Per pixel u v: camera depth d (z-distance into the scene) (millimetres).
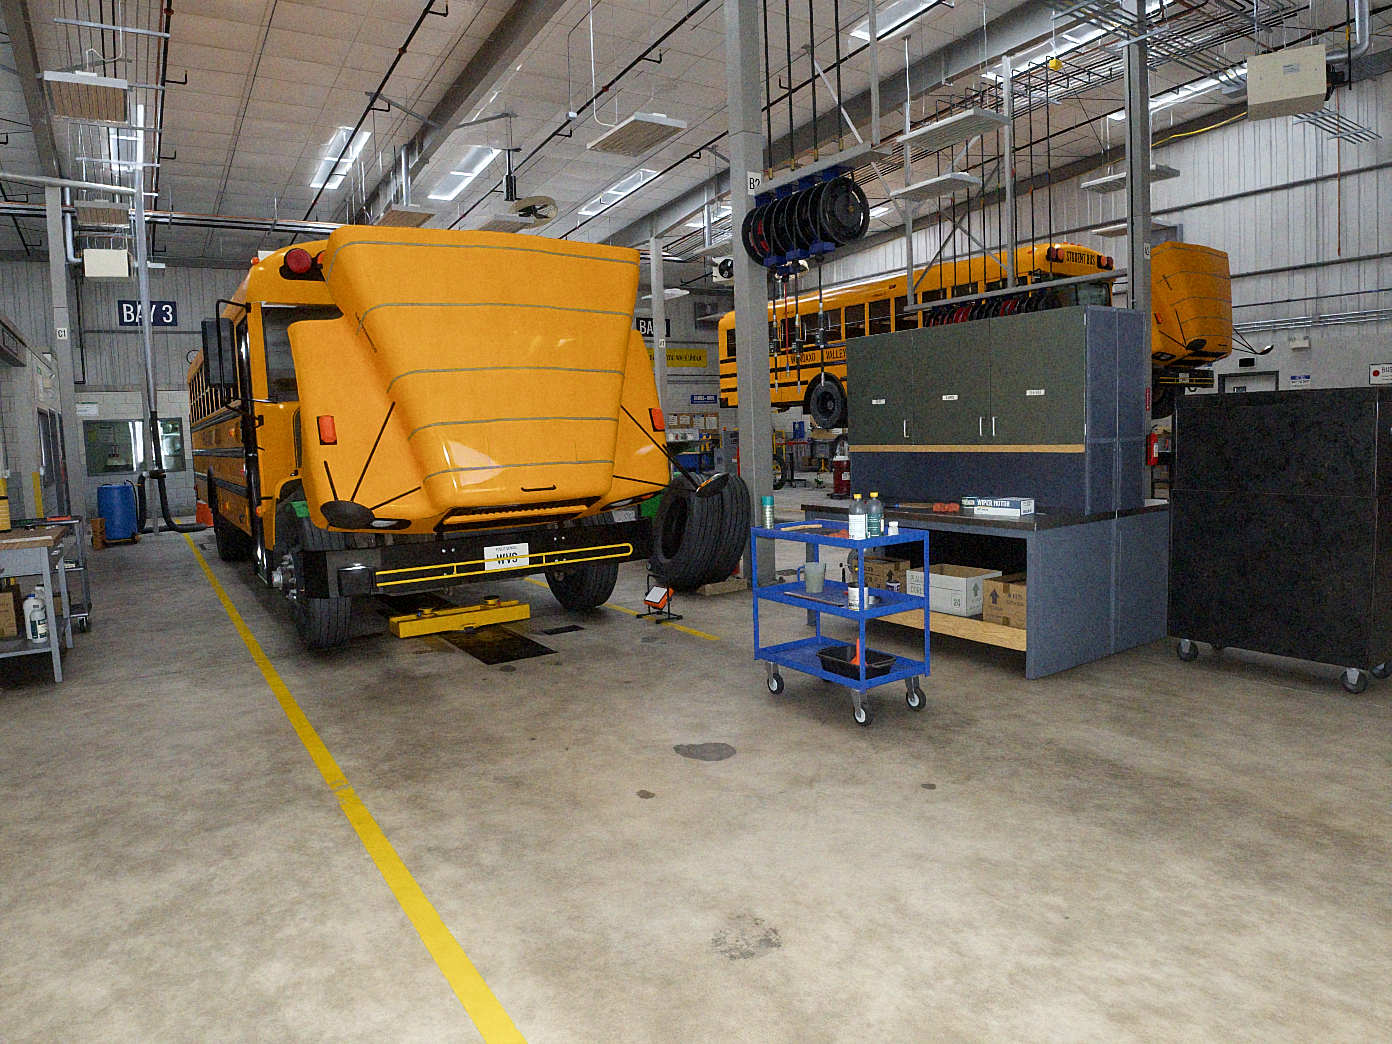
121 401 17642
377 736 4163
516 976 2252
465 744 4023
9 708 4723
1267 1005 1978
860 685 4009
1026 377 5057
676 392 29590
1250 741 3640
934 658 5203
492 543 5600
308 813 3298
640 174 18523
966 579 5289
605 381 5463
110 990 2188
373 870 2841
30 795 3489
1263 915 2352
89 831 3149
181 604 7859
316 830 3149
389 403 5026
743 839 2993
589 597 6781
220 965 2308
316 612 5560
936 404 5643
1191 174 17126
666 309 29175
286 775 3688
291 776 3676
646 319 28769
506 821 3194
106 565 10765
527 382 5131
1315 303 15468
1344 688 4192
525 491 5053
